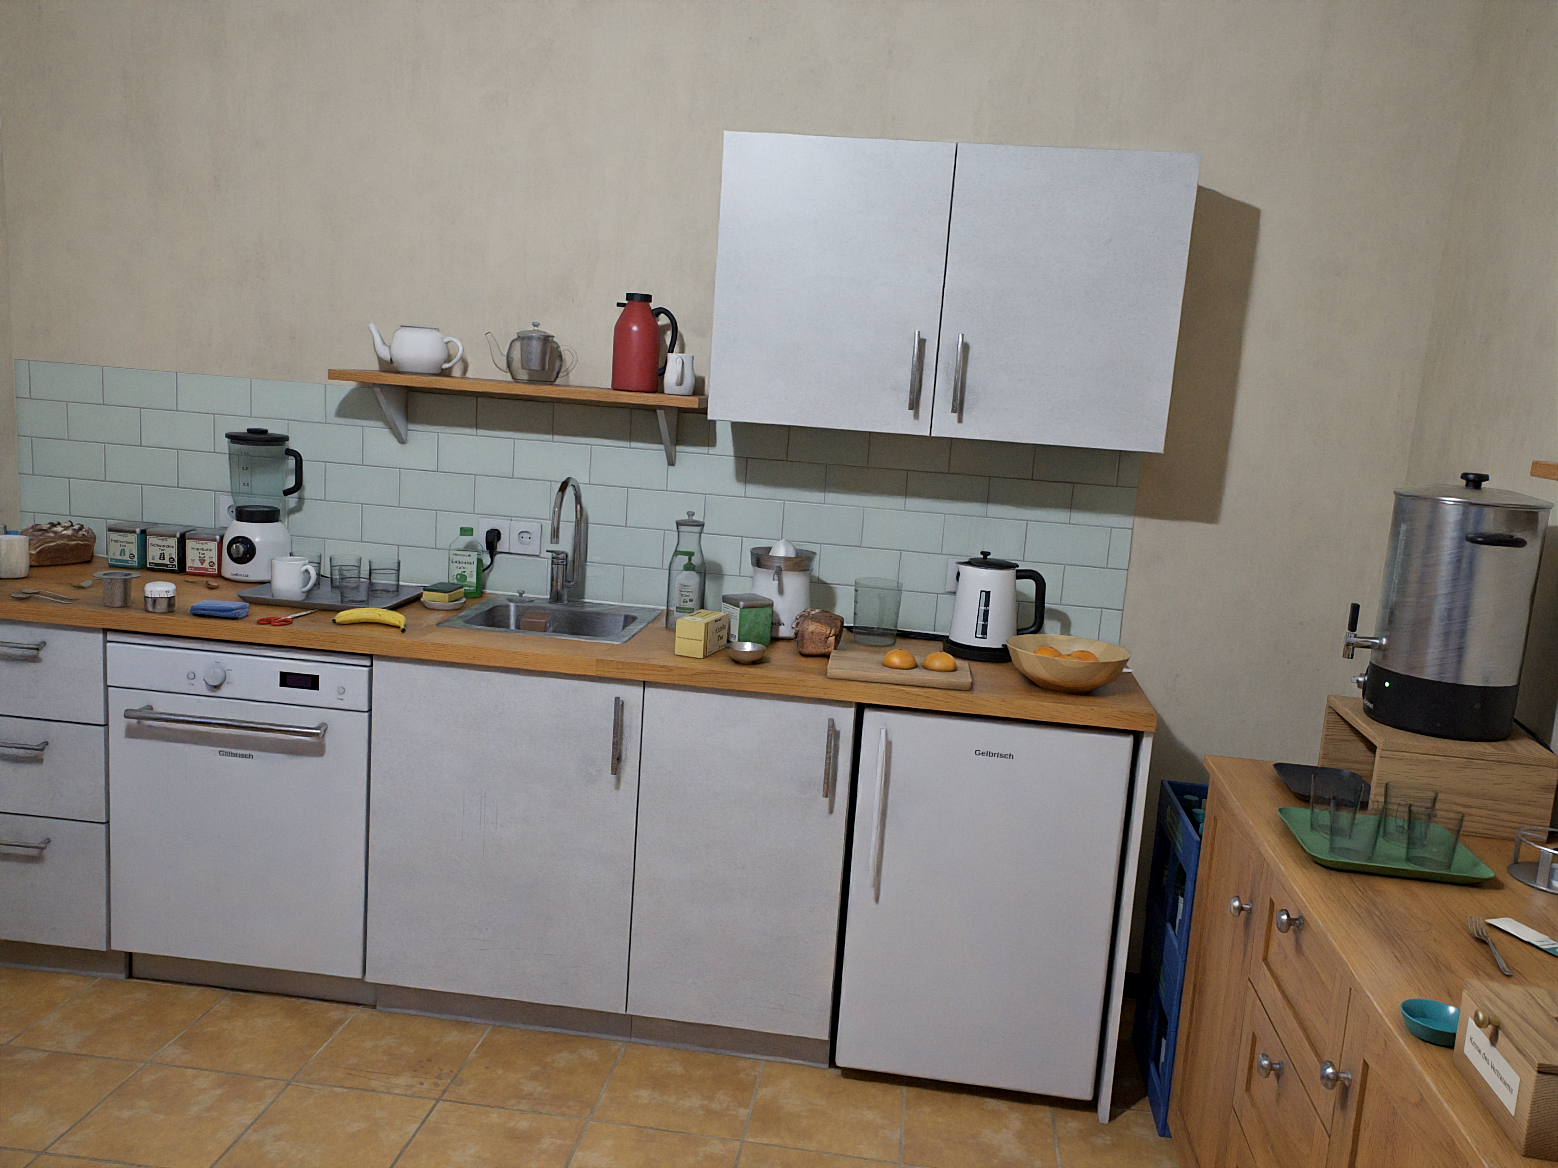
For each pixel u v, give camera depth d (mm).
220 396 3395
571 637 2902
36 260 3403
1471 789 2146
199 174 3313
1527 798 2137
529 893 2864
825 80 3084
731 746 2751
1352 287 3012
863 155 2784
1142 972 3073
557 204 3210
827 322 2849
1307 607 3138
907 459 3196
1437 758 2145
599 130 3169
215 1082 2709
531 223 3226
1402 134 2948
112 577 2874
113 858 2977
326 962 2952
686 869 2808
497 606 3227
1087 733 2654
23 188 3377
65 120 3334
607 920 2850
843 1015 2819
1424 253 2982
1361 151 2964
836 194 2804
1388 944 1700
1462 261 2855
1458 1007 1539
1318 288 3021
